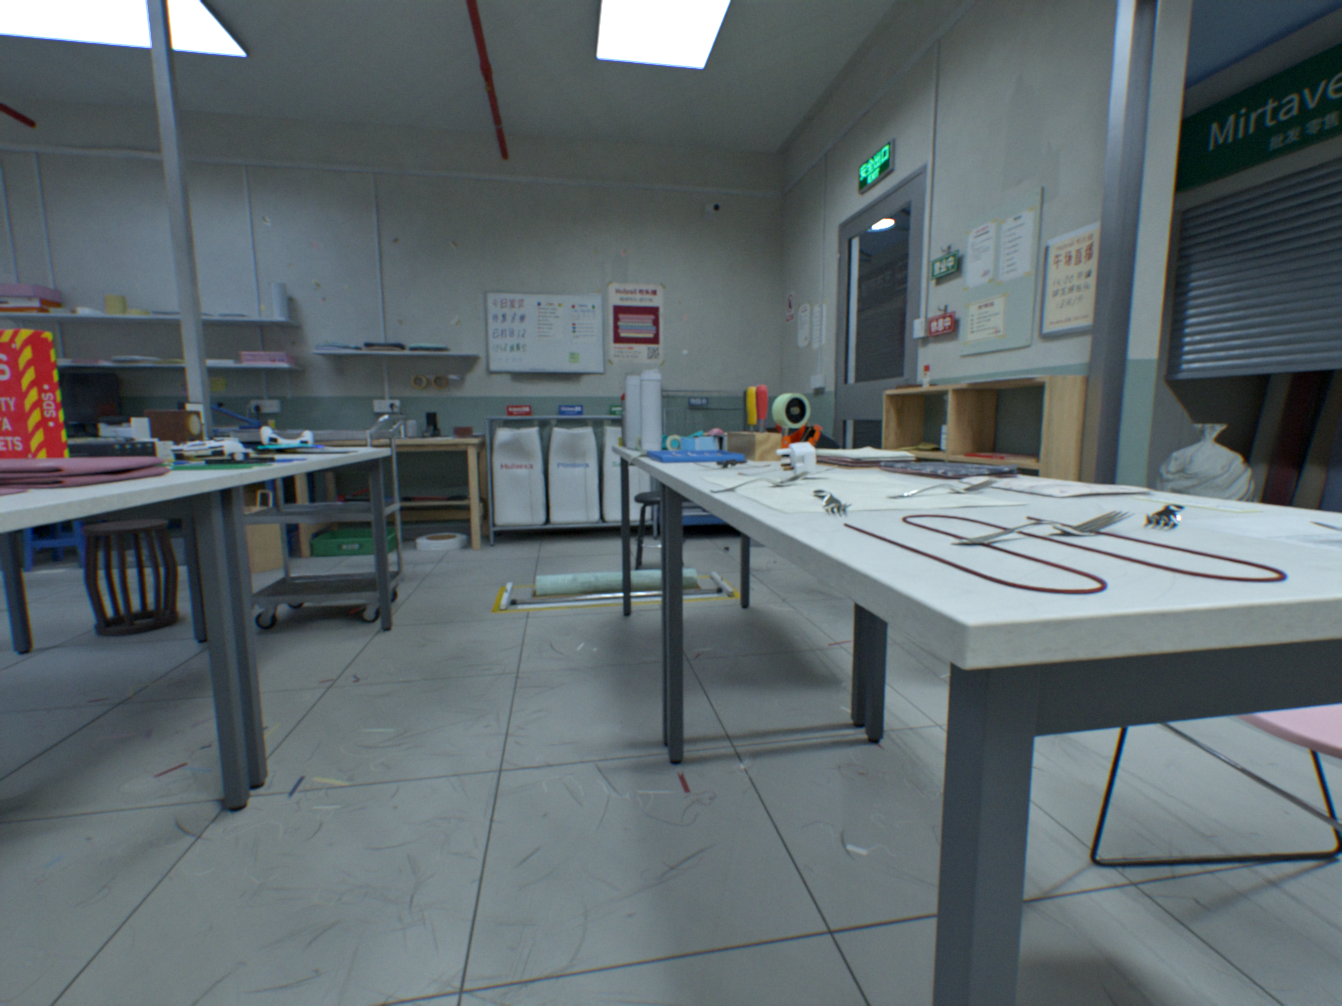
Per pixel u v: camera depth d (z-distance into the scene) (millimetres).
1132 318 1908
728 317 4794
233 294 4181
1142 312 1911
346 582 2855
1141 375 1939
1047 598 368
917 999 920
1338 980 949
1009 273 2387
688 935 1036
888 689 1966
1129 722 392
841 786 1450
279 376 4293
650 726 1739
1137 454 1973
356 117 4108
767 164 4700
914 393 2851
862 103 3502
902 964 979
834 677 2060
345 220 4243
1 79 3641
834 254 3910
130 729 1748
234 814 1364
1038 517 665
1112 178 1851
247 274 4180
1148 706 393
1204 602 359
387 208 4280
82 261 4007
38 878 1179
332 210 4222
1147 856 1215
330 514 2530
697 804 1386
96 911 1097
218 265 4144
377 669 2150
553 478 4298
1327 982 946
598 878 1166
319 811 1372
